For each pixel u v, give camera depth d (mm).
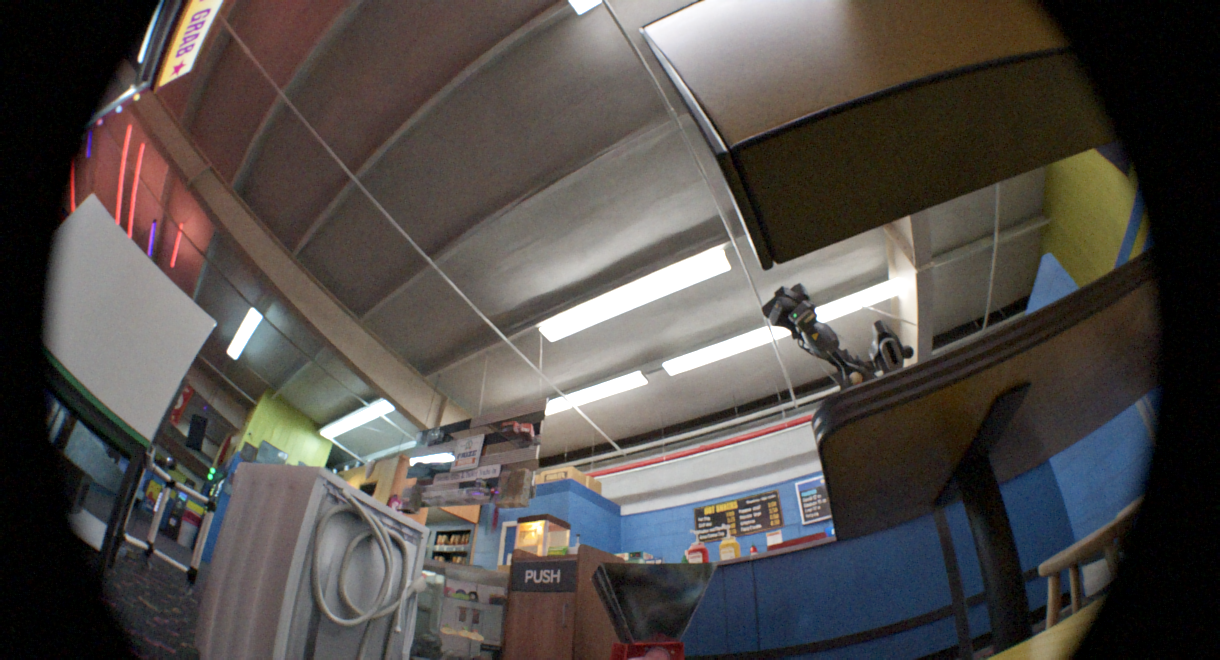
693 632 2171
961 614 663
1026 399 350
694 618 2230
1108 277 209
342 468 9414
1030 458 550
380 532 1167
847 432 388
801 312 756
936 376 330
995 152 50
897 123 52
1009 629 287
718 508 5387
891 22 65
